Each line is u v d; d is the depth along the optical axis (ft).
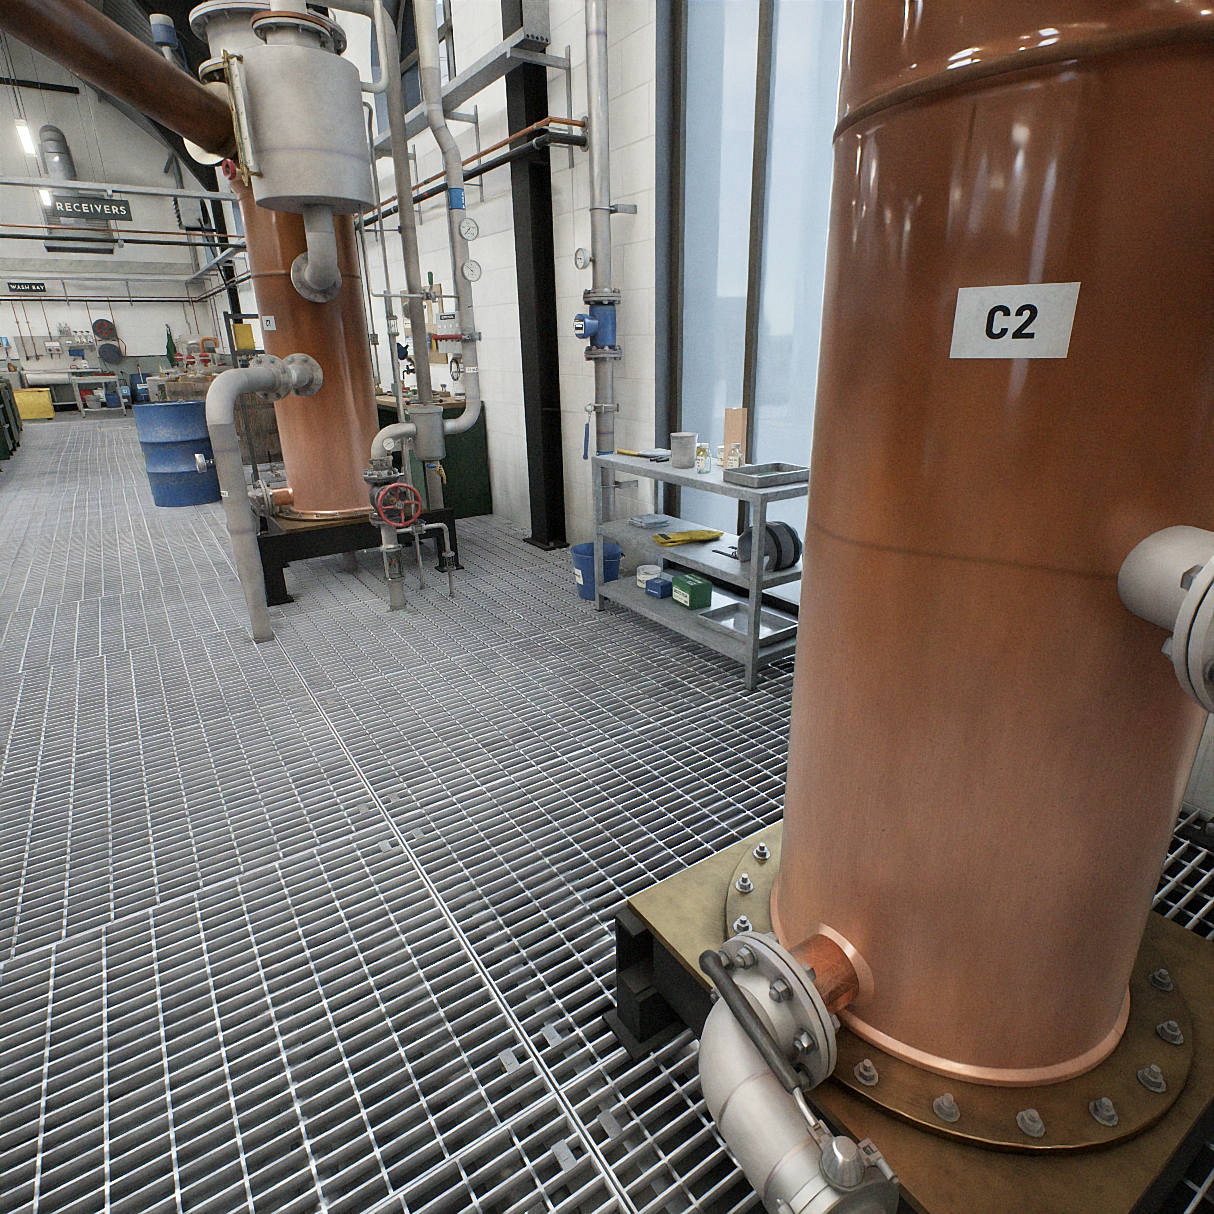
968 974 3.290
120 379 55.321
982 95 2.319
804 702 3.680
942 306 2.564
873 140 2.683
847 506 3.108
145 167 53.103
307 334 12.557
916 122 2.500
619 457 11.413
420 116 15.820
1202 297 2.266
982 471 2.622
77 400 53.082
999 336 2.467
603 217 11.921
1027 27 2.199
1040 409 2.474
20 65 48.131
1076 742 2.822
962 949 3.257
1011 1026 3.339
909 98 2.501
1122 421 2.412
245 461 28.149
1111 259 2.272
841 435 3.087
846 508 3.116
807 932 3.858
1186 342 2.312
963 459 2.649
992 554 2.686
